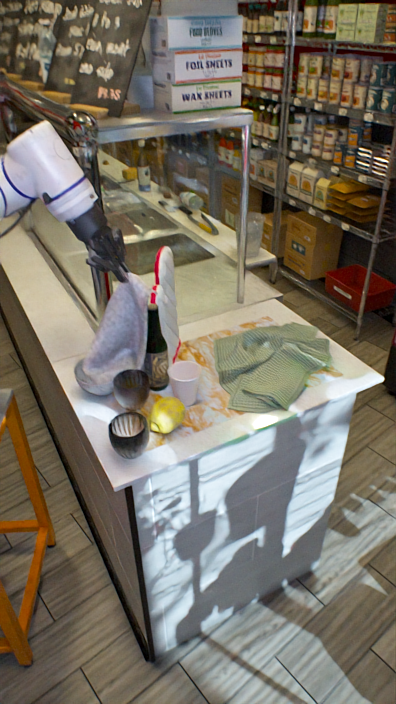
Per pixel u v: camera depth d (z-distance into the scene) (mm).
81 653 1595
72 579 1806
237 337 1424
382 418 2493
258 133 3394
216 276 1769
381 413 2527
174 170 4947
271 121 3295
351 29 2478
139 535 1216
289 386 1214
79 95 1289
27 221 2112
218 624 1667
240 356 1302
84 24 1402
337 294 3161
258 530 1486
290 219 3398
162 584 1381
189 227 2167
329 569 1826
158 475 1137
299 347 1354
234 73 1275
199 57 1207
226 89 1282
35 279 1769
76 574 1822
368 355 2943
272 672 1542
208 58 1220
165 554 1313
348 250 3419
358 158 2679
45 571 1833
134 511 1144
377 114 2466
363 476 2187
